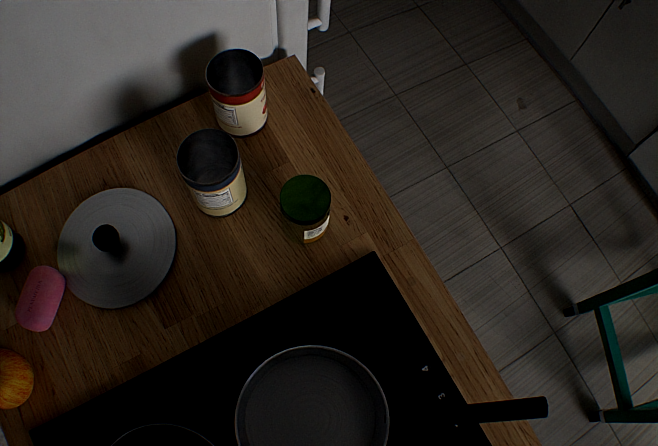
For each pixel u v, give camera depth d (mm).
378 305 650
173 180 698
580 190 1753
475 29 1969
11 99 566
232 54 655
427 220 1681
